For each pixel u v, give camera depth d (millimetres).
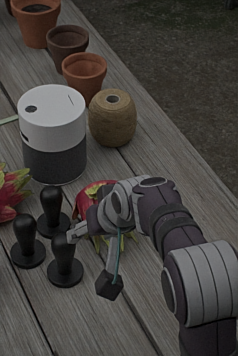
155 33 2984
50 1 1504
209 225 1140
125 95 1247
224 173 2351
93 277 1058
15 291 1037
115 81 1428
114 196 678
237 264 493
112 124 1226
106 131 1238
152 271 1069
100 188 775
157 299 1030
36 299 1027
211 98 2654
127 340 978
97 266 1074
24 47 1515
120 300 1028
